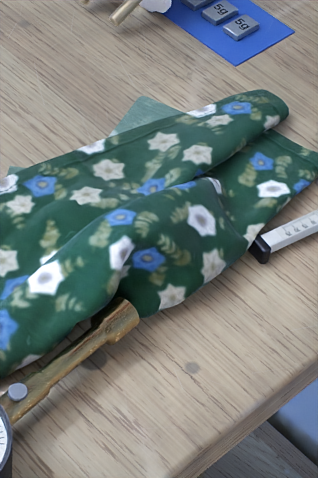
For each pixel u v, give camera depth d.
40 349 0.473
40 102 0.594
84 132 0.582
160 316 0.507
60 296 0.478
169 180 0.546
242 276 0.527
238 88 0.616
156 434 0.466
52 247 0.521
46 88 0.601
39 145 0.572
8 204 0.540
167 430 0.468
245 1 0.667
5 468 0.420
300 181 0.562
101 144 0.573
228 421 0.473
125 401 0.475
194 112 0.595
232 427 0.474
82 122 0.586
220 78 0.620
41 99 0.595
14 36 0.628
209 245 0.509
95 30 0.638
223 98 0.609
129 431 0.466
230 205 0.549
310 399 1.038
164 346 0.496
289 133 0.595
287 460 1.045
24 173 0.554
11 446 0.423
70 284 0.479
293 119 0.603
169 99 0.605
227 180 0.563
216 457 0.482
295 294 0.522
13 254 0.520
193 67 0.624
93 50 0.626
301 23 0.659
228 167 0.568
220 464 1.036
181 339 0.499
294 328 0.509
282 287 0.524
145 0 0.644
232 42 0.640
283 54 0.639
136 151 0.569
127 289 0.500
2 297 0.502
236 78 0.621
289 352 0.500
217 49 0.635
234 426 0.474
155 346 0.495
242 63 0.630
